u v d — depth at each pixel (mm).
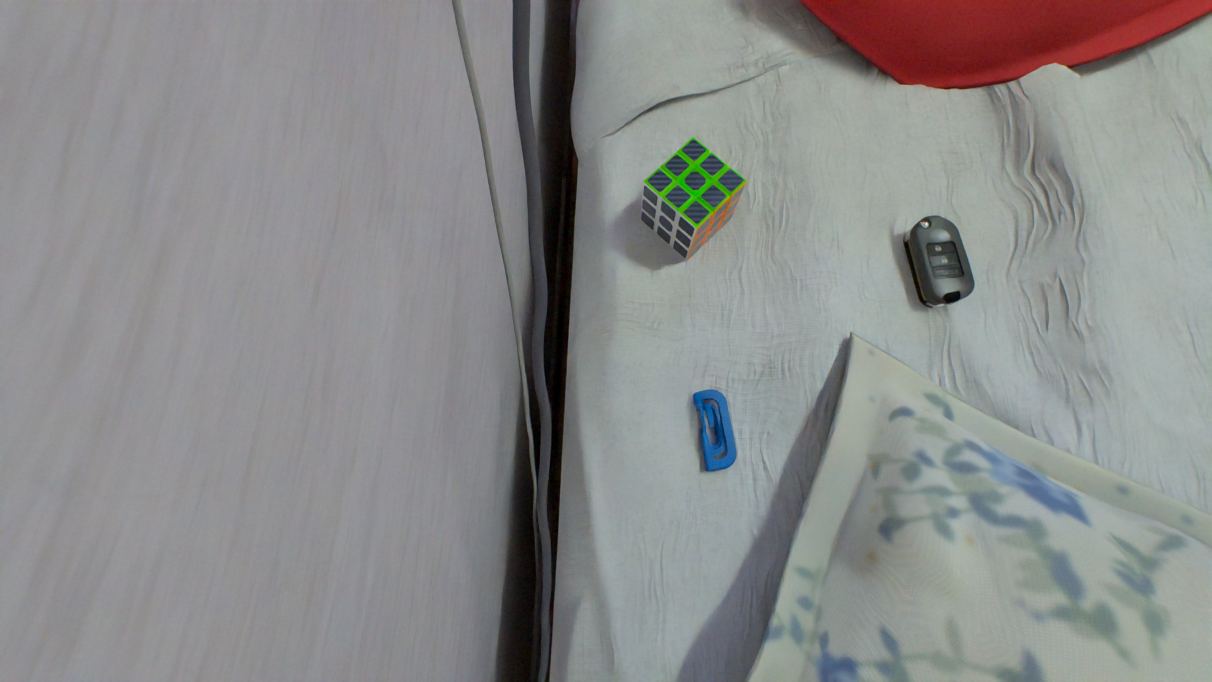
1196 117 454
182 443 130
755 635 353
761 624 355
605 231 442
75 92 107
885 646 274
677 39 480
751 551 367
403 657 267
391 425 242
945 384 397
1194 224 428
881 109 463
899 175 445
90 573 112
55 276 103
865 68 474
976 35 432
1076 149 416
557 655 382
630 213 439
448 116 310
